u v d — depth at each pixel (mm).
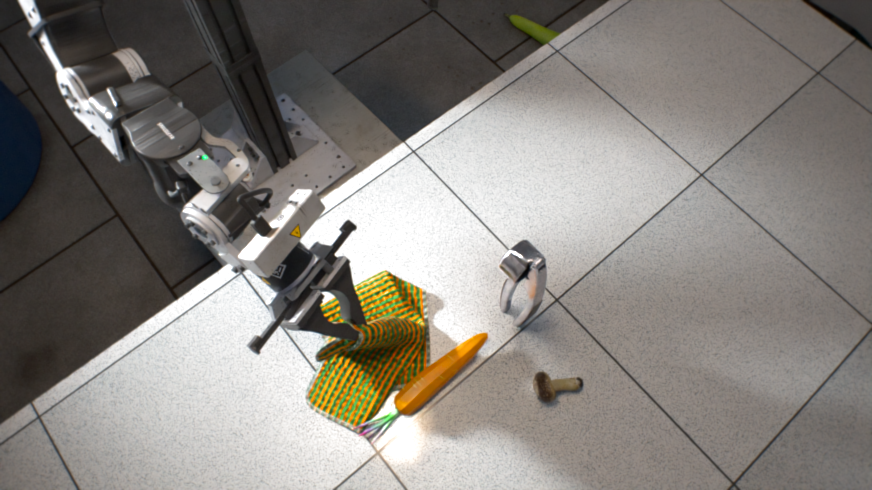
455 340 747
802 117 888
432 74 1933
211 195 549
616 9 974
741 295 772
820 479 680
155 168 574
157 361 735
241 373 729
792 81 916
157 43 1986
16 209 1729
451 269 786
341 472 683
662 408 714
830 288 777
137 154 608
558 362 736
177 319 757
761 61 932
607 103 896
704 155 860
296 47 1978
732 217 819
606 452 693
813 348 744
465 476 682
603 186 838
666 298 771
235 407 713
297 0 2065
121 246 1682
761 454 692
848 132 878
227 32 875
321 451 693
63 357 1551
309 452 692
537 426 705
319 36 1998
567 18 2035
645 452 693
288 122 1221
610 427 705
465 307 765
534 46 1983
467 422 707
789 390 722
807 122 885
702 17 969
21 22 2026
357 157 1249
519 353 741
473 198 829
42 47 635
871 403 715
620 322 757
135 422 705
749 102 899
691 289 776
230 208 560
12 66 1948
